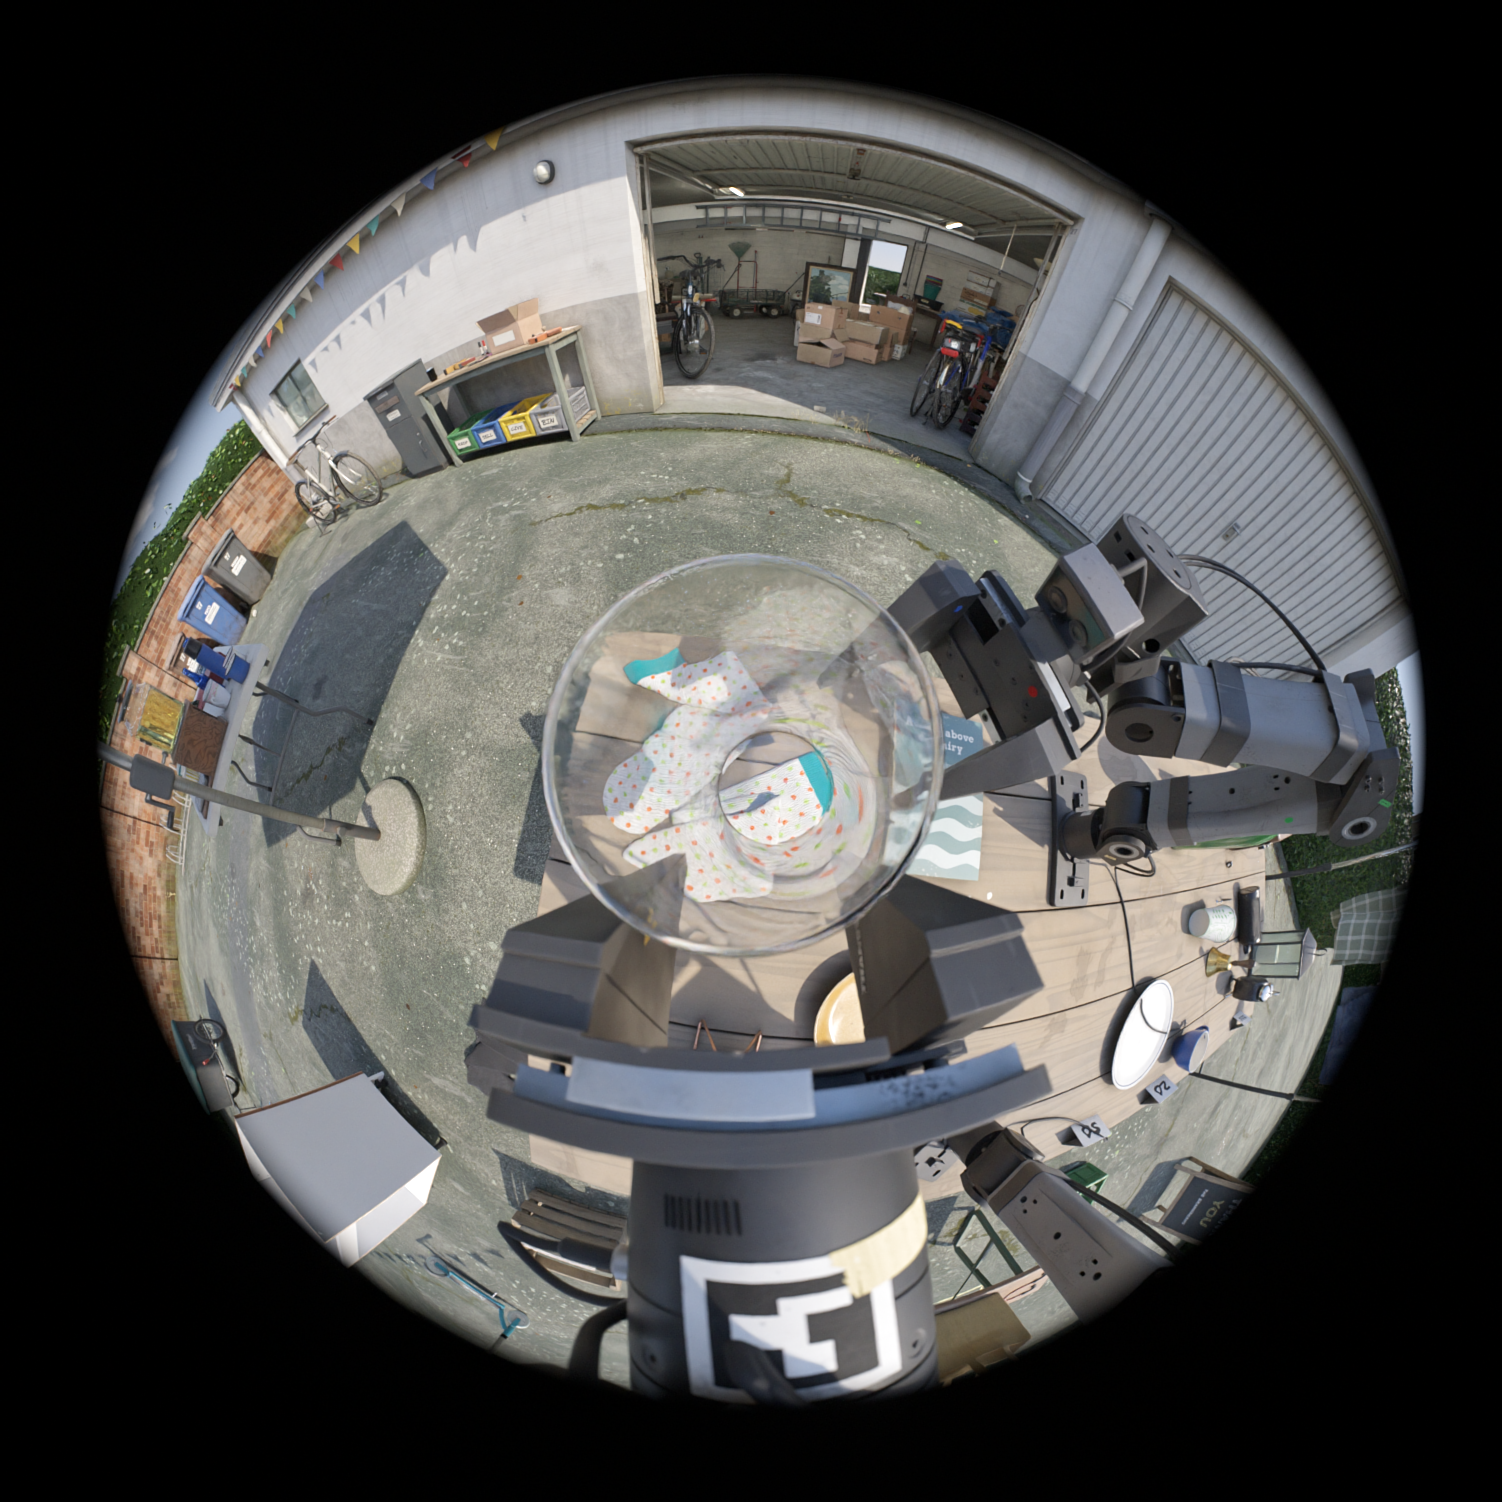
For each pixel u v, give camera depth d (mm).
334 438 1222
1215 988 272
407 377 985
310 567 1558
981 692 195
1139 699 168
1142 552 103
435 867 973
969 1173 164
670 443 1786
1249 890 307
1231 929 253
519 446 1868
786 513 1561
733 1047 299
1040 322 811
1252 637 991
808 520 1551
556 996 53
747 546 1470
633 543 1460
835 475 1712
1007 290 2057
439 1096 651
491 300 825
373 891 901
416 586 1391
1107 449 1223
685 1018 307
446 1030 772
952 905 76
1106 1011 296
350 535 1647
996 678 180
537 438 1900
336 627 1308
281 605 1419
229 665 334
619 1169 226
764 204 1407
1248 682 103
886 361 2859
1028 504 1856
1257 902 273
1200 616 96
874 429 1987
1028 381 1201
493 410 1636
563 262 738
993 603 166
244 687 390
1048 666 149
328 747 1067
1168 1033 261
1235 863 363
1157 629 124
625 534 1482
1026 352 1049
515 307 924
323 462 1391
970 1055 293
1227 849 374
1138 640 138
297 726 1082
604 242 674
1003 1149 164
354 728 1112
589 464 1710
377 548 1538
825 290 2668
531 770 1116
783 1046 301
